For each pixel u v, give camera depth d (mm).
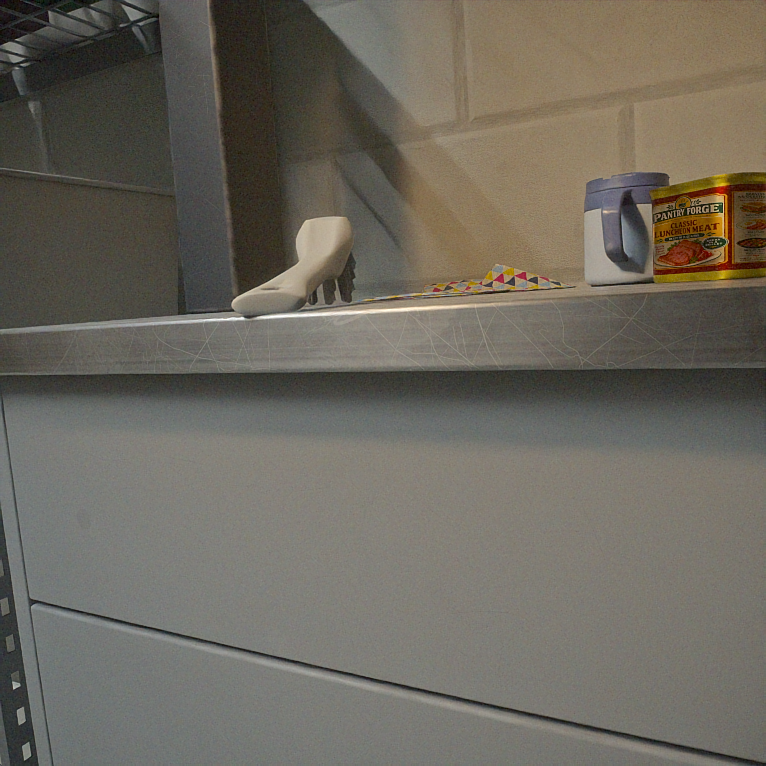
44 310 813
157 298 967
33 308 800
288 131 1034
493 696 343
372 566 366
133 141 1179
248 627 414
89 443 458
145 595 452
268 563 399
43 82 1248
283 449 383
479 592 339
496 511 329
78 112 1231
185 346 380
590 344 279
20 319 787
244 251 690
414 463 346
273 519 393
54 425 472
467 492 335
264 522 397
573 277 870
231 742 431
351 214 1003
